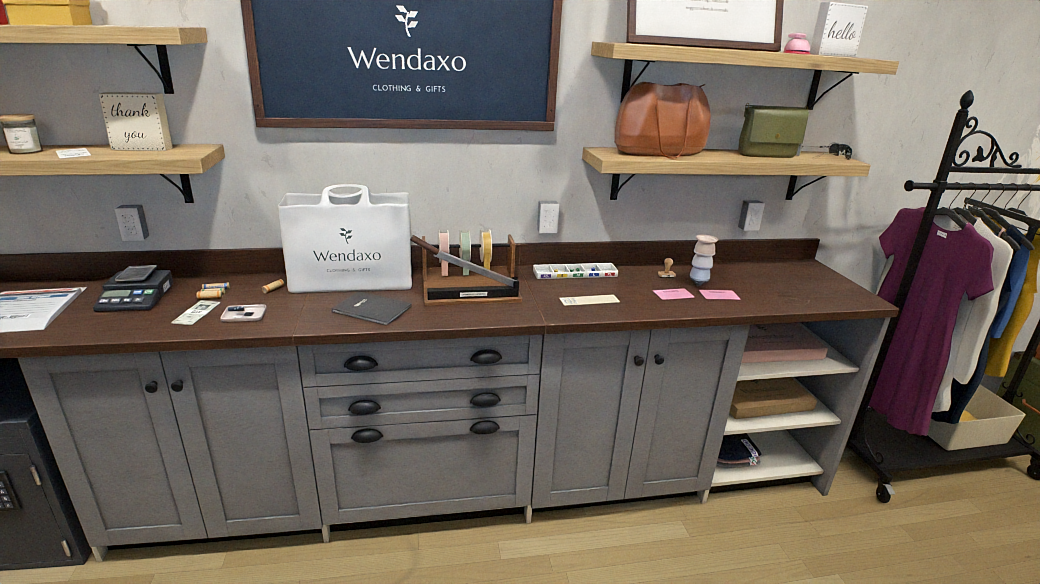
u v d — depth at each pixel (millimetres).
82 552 1927
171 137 1853
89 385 1664
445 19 1831
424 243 1820
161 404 1722
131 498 1852
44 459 1753
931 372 2220
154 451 1794
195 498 1886
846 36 1961
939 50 2190
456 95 1935
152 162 1656
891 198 2437
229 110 1851
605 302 1972
